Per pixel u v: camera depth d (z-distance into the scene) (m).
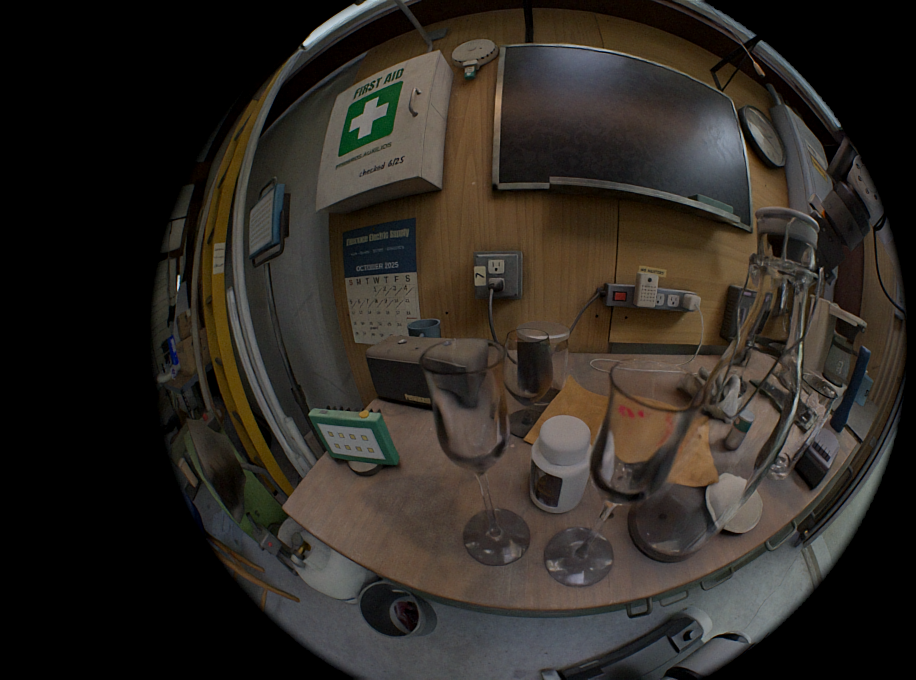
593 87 0.325
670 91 0.290
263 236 0.283
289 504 0.126
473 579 0.124
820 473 0.090
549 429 0.186
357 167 0.330
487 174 0.448
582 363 0.534
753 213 0.403
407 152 0.326
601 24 0.191
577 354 0.583
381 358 0.329
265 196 0.240
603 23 0.186
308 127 0.349
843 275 0.333
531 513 0.198
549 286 0.540
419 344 0.357
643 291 0.463
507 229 0.496
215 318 0.270
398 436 0.291
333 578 0.252
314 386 0.784
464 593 0.109
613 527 0.174
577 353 0.588
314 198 0.484
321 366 0.735
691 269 0.495
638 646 0.183
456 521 0.182
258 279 0.593
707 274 0.494
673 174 0.399
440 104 0.330
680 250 0.481
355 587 0.299
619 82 0.307
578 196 0.458
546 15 0.188
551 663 0.210
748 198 0.379
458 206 0.478
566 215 0.477
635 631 0.295
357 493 0.185
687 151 0.366
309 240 0.542
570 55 0.278
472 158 0.432
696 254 0.479
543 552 0.155
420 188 0.426
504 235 0.501
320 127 0.365
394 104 0.272
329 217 0.478
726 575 0.332
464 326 0.587
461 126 0.396
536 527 0.182
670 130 0.349
